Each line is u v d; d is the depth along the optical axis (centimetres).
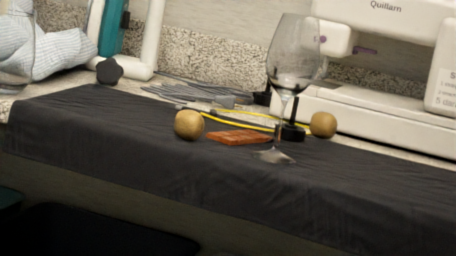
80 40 212.1
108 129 178.1
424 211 162.0
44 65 202.3
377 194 164.9
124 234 236.1
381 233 163.6
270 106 209.4
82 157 179.4
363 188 166.5
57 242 241.2
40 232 239.5
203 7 238.3
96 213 238.7
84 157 179.2
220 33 237.4
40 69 201.8
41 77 202.2
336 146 194.5
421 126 198.9
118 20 225.1
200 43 236.8
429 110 200.1
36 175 255.1
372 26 204.1
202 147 174.7
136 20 241.5
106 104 195.6
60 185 253.2
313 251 234.1
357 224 164.7
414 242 162.1
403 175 181.0
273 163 173.1
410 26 201.4
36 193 255.5
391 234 163.1
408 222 162.3
